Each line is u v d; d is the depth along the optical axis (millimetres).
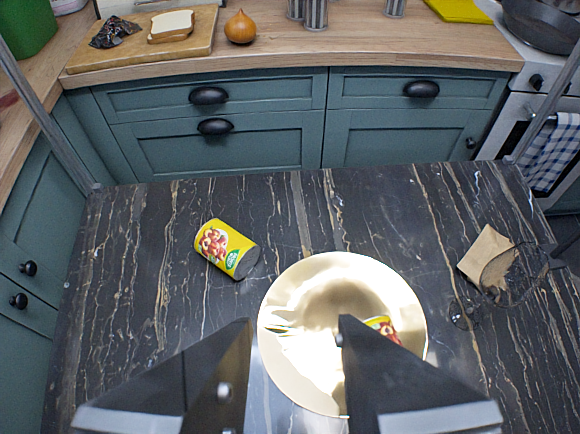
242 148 1011
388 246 687
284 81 825
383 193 762
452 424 58
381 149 1042
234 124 922
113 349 573
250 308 620
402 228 710
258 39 764
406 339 575
